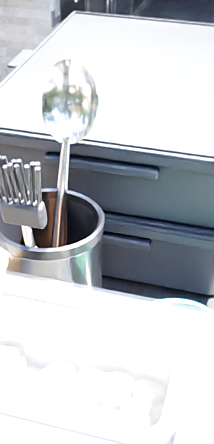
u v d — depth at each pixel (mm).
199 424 403
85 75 610
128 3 4120
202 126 691
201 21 4461
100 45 890
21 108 723
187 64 836
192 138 668
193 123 697
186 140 665
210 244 685
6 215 546
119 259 743
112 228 709
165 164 647
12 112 715
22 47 2998
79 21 974
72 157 675
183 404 416
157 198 684
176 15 4567
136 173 659
